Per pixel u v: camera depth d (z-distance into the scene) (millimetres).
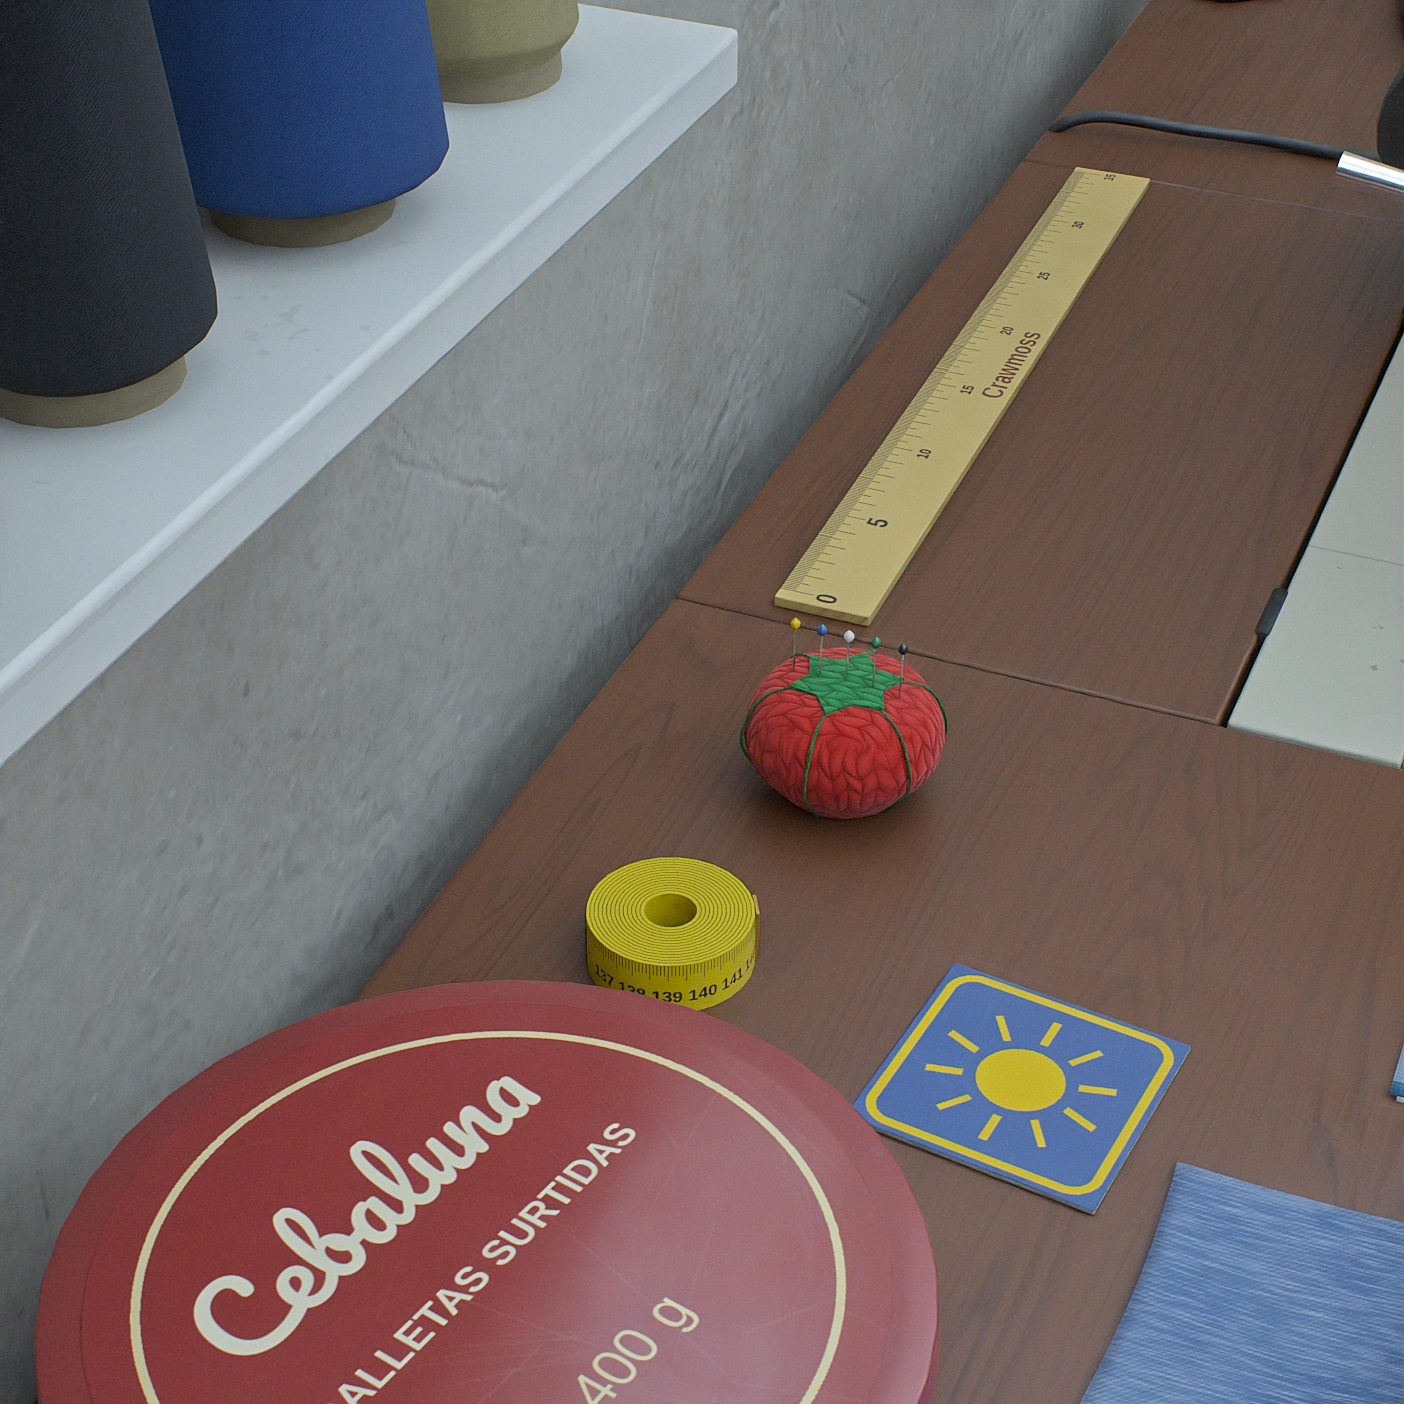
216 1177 548
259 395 477
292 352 491
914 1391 503
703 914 692
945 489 895
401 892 788
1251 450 926
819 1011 685
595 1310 519
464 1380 504
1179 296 1023
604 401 845
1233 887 728
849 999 689
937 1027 678
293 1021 739
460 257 524
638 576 914
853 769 729
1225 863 736
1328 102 1181
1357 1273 610
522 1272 526
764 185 942
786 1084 571
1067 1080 662
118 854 628
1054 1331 598
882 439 931
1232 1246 617
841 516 880
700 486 952
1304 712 796
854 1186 546
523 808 755
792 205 975
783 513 889
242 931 697
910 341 992
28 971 603
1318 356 983
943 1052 670
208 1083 571
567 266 792
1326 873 733
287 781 702
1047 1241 620
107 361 454
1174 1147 646
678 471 927
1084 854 739
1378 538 878
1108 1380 584
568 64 607
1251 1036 678
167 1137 557
